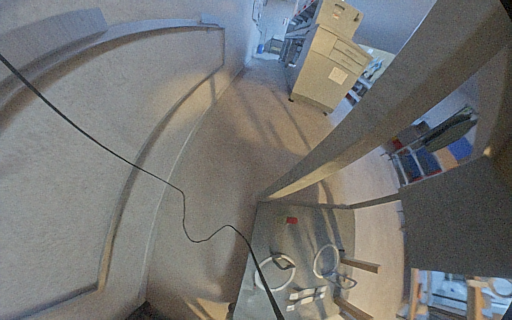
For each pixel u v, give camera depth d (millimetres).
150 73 280
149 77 285
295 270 326
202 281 401
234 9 541
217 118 1006
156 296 276
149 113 366
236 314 207
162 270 387
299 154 896
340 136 97
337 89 898
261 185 739
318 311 186
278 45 3531
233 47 1012
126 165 301
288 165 832
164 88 396
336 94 958
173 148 634
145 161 411
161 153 525
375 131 55
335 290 236
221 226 591
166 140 545
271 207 472
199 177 723
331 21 374
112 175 237
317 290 251
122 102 219
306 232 418
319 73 835
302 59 829
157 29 183
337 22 355
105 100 157
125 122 259
